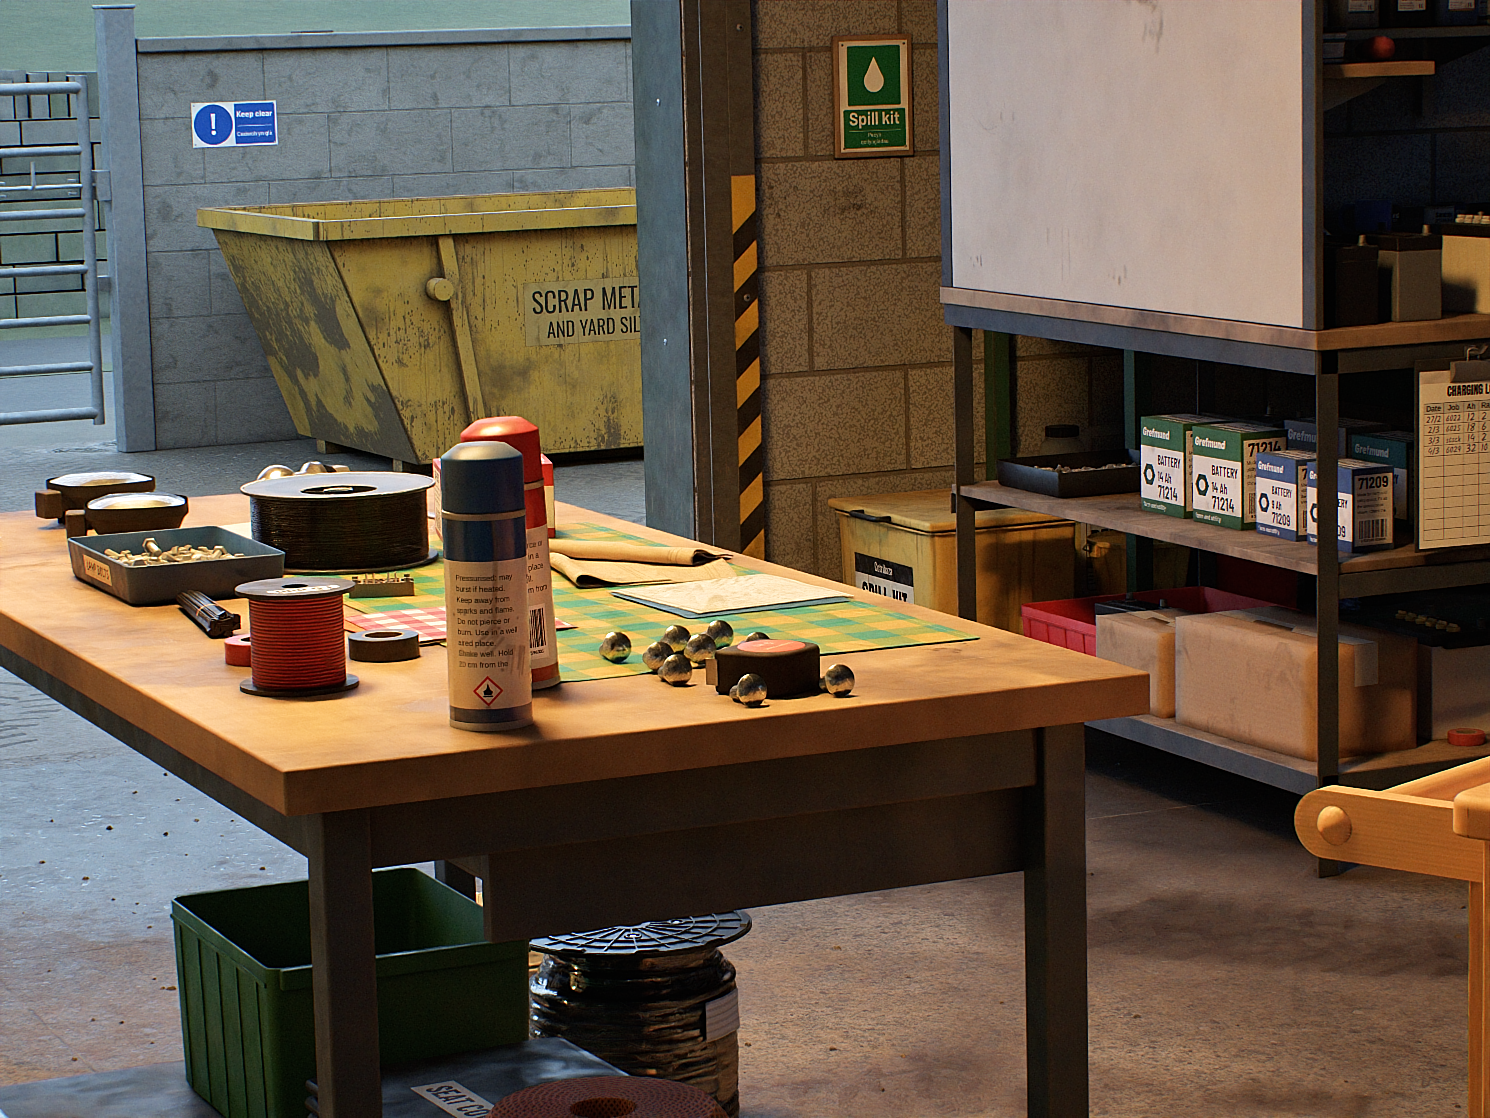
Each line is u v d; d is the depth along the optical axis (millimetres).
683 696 2984
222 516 4155
